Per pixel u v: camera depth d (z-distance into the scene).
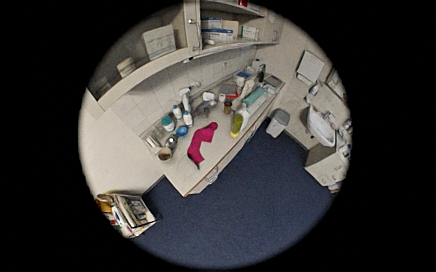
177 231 1.021
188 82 0.809
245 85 0.784
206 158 0.703
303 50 0.691
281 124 1.442
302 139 1.591
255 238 0.945
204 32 0.465
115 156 0.604
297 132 1.608
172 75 0.650
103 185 0.549
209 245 0.919
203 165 0.678
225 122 0.851
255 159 1.599
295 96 1.248
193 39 0.299
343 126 0.735
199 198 1.312
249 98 0.794
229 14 0.491
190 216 1.167
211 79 0.995
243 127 0.795
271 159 1.587
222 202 1.283
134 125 0.640
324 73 0.656
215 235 1.015
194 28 0.259
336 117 0.808
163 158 0.678
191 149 0.730
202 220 1.142
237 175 1.481
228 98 0.998
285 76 1.172
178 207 1.228
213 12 0.415
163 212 1.164
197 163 0.675
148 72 0.275
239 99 0.961
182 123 0.850
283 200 1.221
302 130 1.491
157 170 1.240
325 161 0.929
